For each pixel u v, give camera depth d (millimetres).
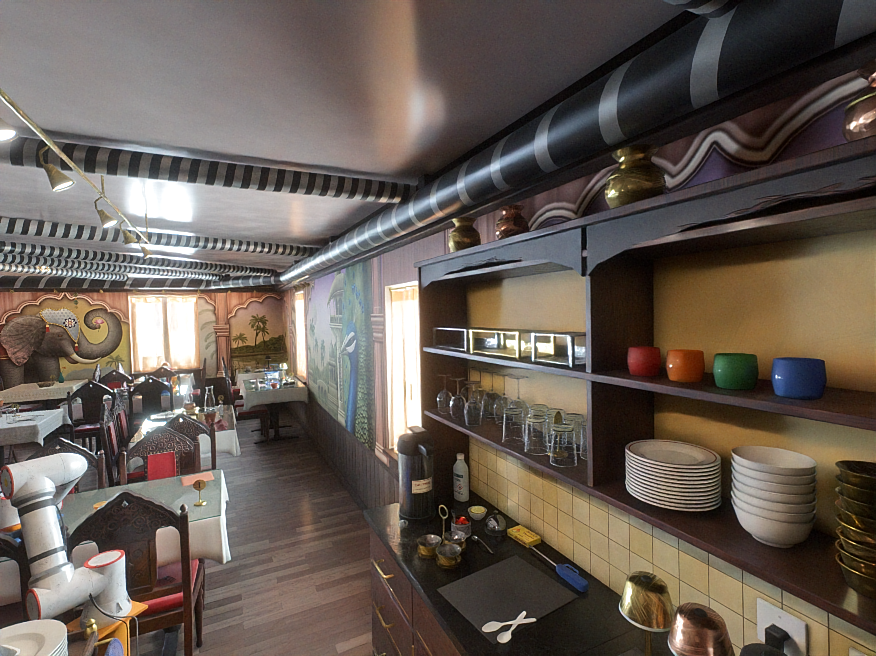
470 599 1302
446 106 1278
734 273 989
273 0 842
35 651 1210
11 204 2311
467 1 853
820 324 855
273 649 2356
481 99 1241
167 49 991
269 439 6109
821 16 664
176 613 2024
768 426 941
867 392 791
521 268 1349
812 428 873
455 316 2038
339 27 921
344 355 4316
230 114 1307
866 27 658
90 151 1483
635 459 994
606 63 1079
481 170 1434
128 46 981
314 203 2366
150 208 2423
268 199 2269
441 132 1462
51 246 3572
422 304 1964
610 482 1122
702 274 1053
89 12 874
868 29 661
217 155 1638
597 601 1289
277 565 3123
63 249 3627
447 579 1403
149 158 1553
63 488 1809
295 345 7179
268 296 8506
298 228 3050
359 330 3813
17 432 4205
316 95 1201
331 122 1370
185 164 1598
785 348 907
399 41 971
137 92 1177
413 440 1771
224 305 8183
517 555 1530
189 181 1629
